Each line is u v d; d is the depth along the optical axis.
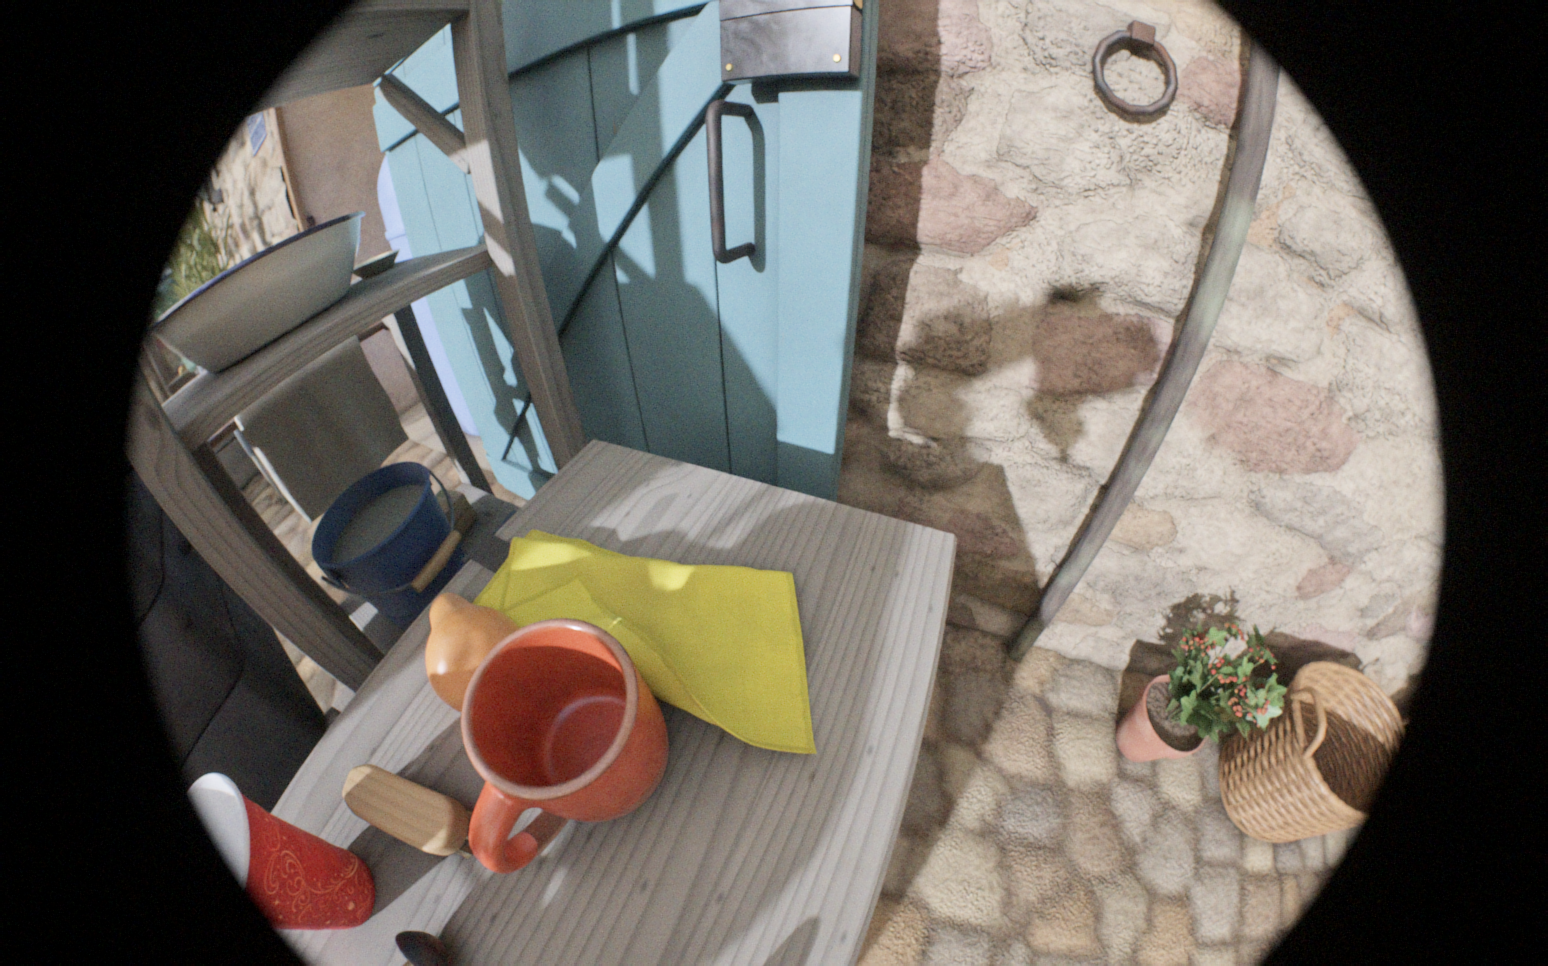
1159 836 0.487
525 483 0.987
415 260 0.446
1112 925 0.399
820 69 0.240
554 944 0.142
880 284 0.502
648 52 0.299
